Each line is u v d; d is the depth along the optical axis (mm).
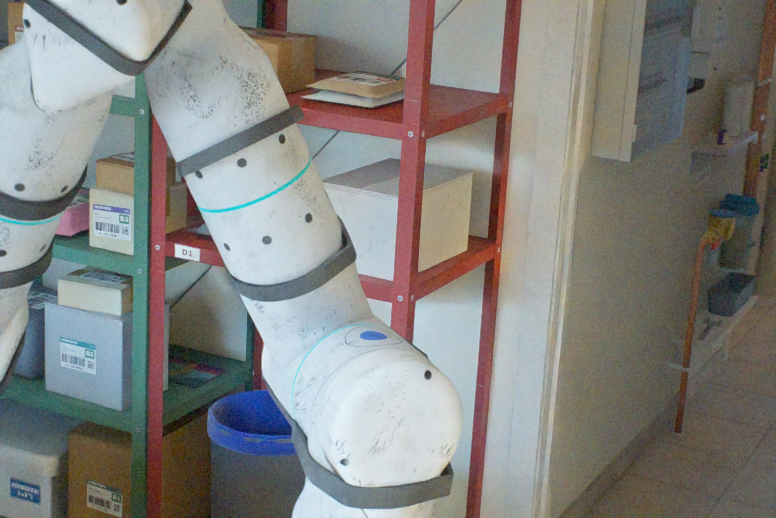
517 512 3303
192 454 3471
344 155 3318
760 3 4836
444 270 2932
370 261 2856
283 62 2904
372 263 2855
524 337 3198
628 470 4297
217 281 3560
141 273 3070
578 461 3884
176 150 1180
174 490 3427
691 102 4272
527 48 3058
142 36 1051
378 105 2849
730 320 4761
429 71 2691
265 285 1213
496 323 3234
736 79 4472
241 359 3579
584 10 3002
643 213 4024
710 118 4507
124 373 3199
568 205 3129
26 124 1117
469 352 3281
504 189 3135
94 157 3651
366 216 2839
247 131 1153
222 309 3572
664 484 4216
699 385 4974
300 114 1213
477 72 3122
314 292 1220
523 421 3244
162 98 1158
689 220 4496
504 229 3175
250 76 1154
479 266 3222
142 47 1055
